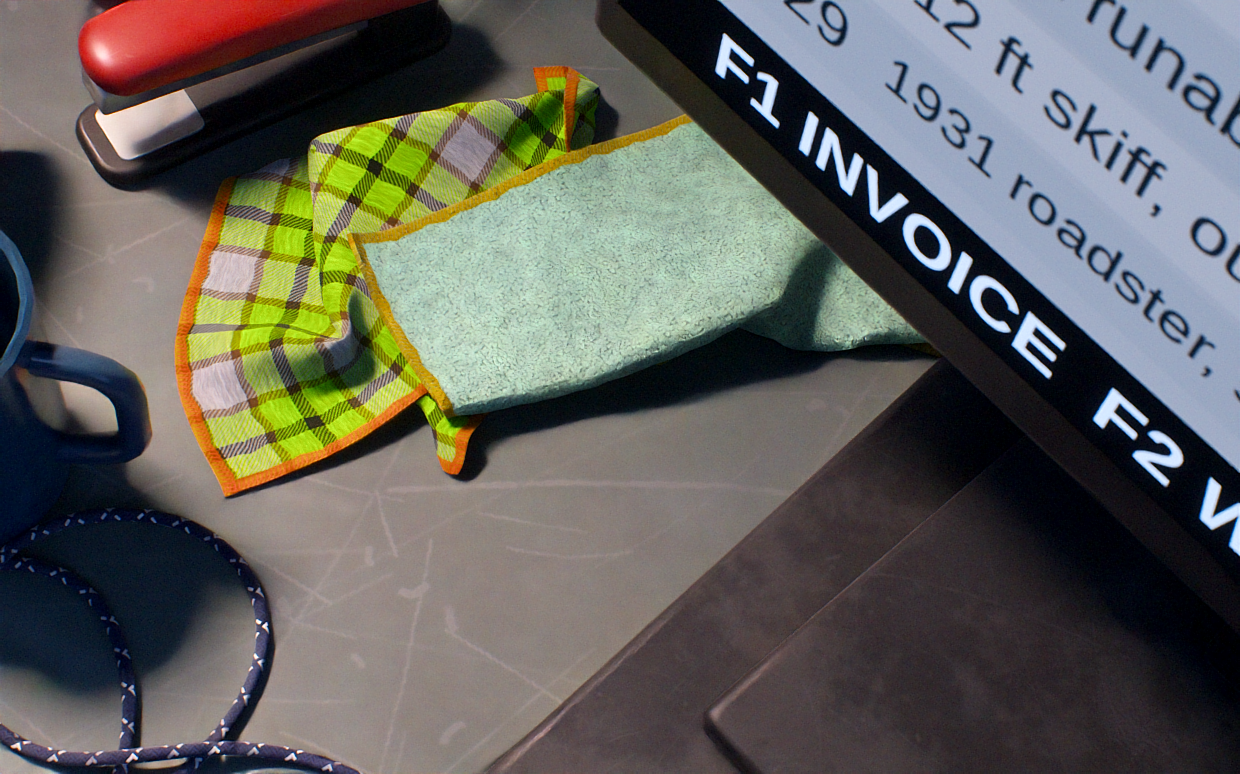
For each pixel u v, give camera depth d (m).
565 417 0.697
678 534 0.678
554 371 0.687
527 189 0.730
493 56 0.774
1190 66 0.368
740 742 0.533
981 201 0.441
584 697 0.548
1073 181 0.413
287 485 0.673
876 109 0.452
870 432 0.600
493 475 0.682
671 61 0.512
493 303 0.702
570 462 0.688
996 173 0.431
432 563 0.664
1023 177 0.425
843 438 0.703
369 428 0.680
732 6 0.474
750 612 0.565
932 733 0.539
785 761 0.531
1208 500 0.438
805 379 0.714
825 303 0.719
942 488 0.592
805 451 0.699
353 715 0.634
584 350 0.691
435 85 0.764
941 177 0.448
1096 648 0.557
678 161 0.754
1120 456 0.455
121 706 0.628
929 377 0.612
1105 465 0.464
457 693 0.641
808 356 0.719
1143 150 0.391
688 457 0.693
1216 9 0.355
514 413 0.695
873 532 0.582
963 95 0.425
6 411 0.590
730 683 0.554
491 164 0.735
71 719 0.625
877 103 0.451
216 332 0.695
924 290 0.481
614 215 0.731
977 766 0.536
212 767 0.621
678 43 0.502
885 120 0.452
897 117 0.448
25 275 0.593
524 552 0.669
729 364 0.714
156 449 0.675
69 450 0.641
